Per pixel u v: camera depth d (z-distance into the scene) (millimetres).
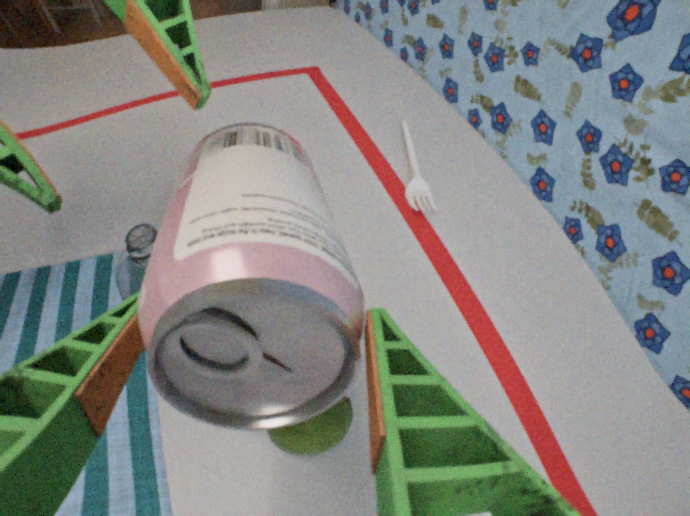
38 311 339
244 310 84
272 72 681
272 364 94
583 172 430
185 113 579
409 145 550
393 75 714
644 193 346
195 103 116
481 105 586
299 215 102
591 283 440
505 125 548
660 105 301
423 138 584
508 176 551
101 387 76
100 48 769
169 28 106
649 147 325
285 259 87
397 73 723
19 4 3103
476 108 601
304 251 90
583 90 386
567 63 393
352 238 445
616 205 390
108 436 278
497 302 410
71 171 480
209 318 80
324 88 653
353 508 272
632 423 324
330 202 477
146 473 265
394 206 484
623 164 364
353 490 282
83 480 251
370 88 669
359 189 496
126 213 438
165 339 84
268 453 295
